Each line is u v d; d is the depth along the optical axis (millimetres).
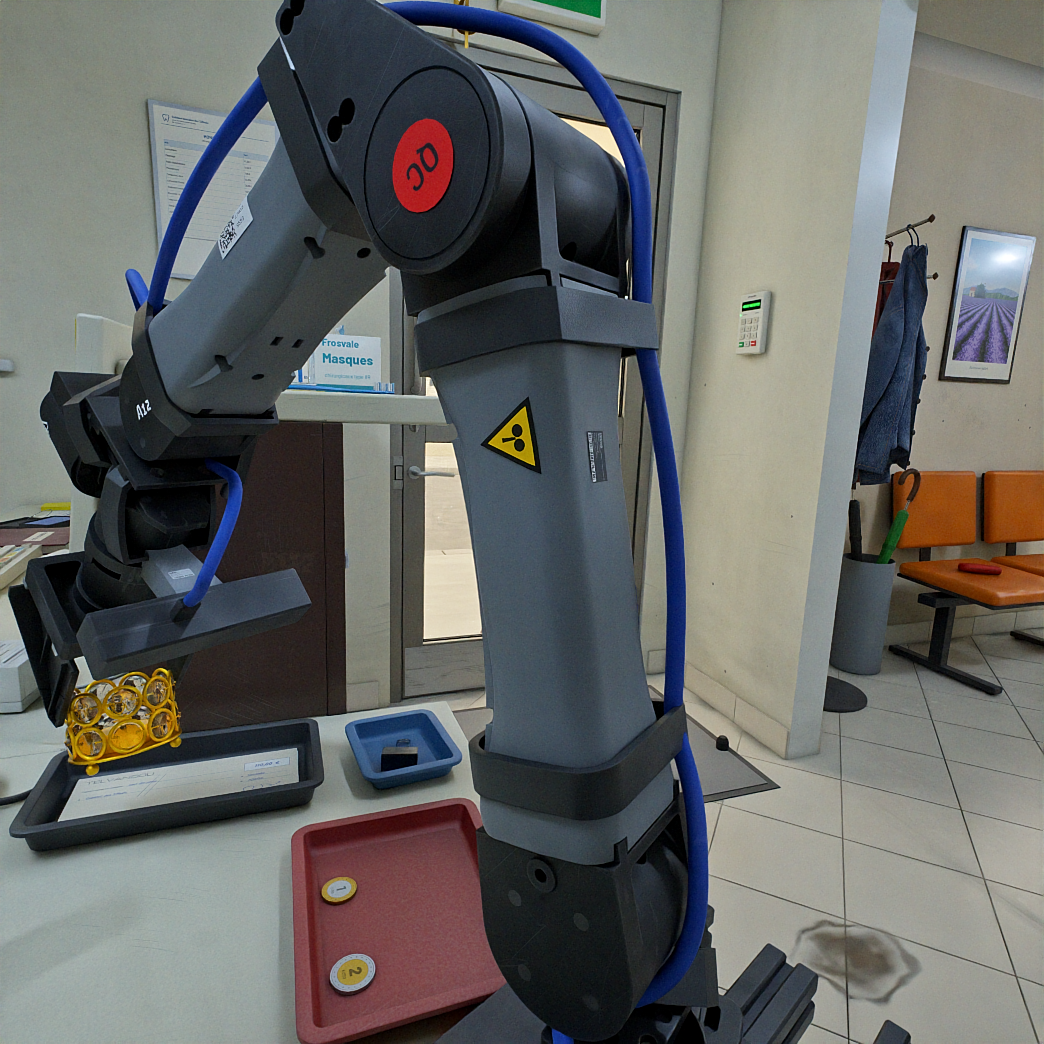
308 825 499
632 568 246
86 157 1753
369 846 501
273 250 279
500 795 232
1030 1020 1227
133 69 1754
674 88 2272
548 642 220
